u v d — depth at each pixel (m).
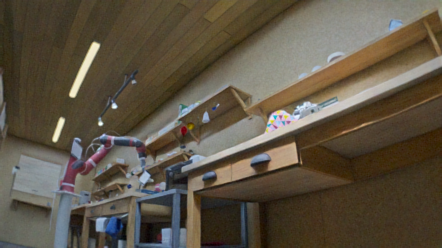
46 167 4.505
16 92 2.848
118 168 3.752
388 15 1.229
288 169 0.841
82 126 3.872
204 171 1.167
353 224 1.082
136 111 3.465
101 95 3.054
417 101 0.563
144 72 2.679
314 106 1.095
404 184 0.956
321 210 1.245
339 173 1.005
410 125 0.823
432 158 0.851
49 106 3.241
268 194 1.261
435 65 0.513
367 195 1.079
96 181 4.684
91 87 2.880
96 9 1.852
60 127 3.762
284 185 1.069
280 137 0.880
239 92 1.893
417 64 1.043
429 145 0.873
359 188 1.122
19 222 3.714
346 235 1.088
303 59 1.661
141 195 1.778
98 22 1.984
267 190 1.157
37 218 4.011
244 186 1.053
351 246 1.048
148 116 3.560
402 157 0.956
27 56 2.249
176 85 2.929
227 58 2.402
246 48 2.213
